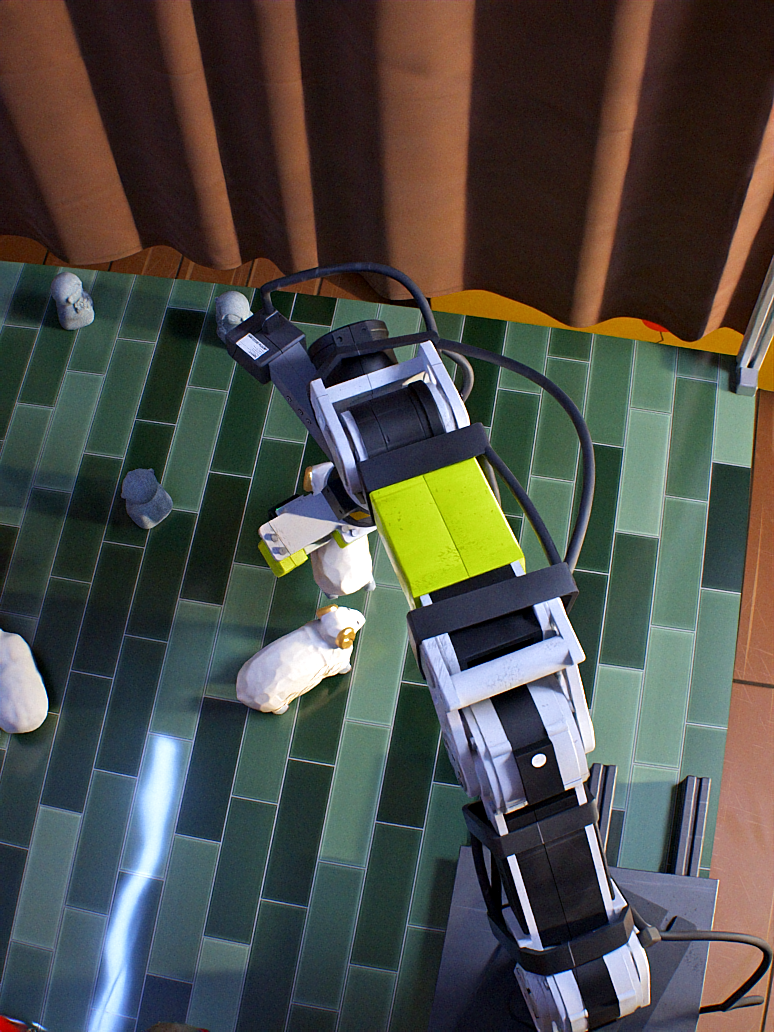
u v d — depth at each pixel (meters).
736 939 0.866
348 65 0.972
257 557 1.155
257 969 1.021
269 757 1.088
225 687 1.112
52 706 1.110
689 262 1.119
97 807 1.076
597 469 1.175
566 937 0.836
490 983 0.977
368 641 1.123
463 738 0.751
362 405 0.830
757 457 1.972
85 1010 1.010
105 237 1.241
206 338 1.240
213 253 1.242
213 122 1.067
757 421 1.994
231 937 1.031
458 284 1.236
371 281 1.244
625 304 1.211
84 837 1.066
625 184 1.030
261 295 0.932
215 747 1.093
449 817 1.064
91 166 1.141
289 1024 1.003
